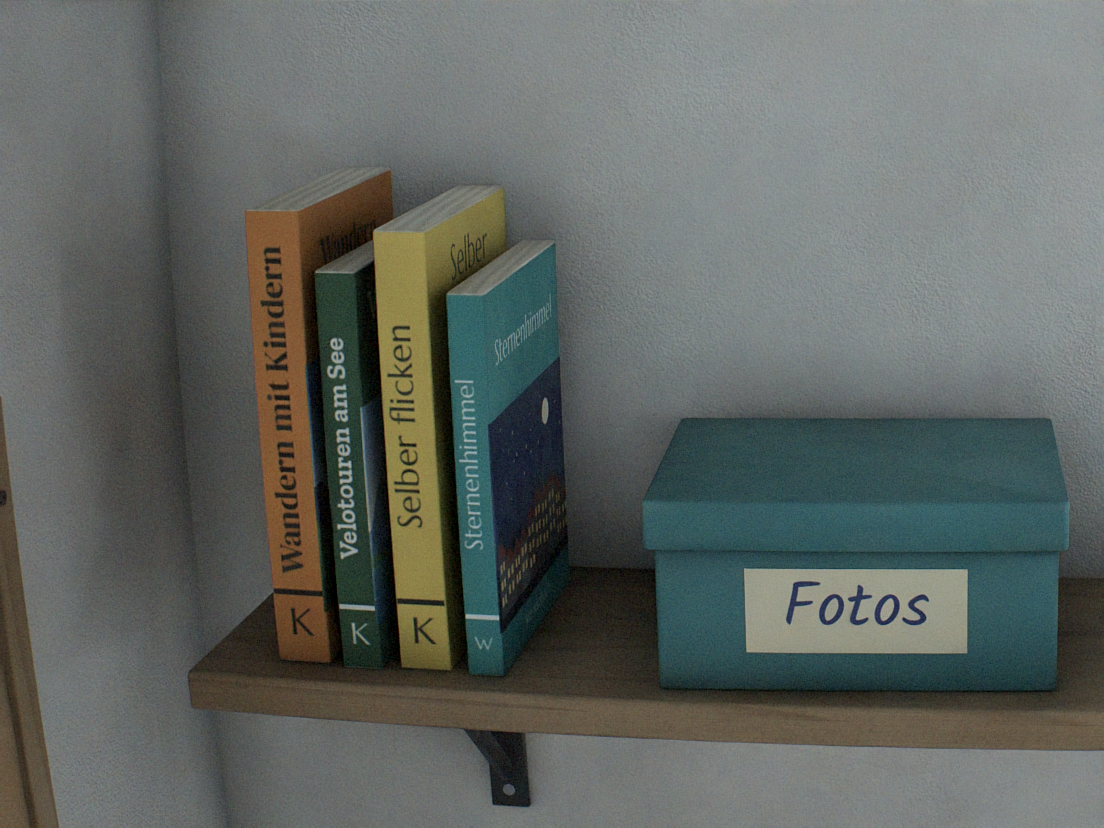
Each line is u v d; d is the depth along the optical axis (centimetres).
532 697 97.6
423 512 99.0
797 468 102.2
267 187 115.1
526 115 113.3
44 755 94.4
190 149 115.0
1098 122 111.1
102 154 106.7
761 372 114.7
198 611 119.2
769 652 98.1
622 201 113.7
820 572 97.4
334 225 102.3
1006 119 111.4
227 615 119.7
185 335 116.9
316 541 99.7
